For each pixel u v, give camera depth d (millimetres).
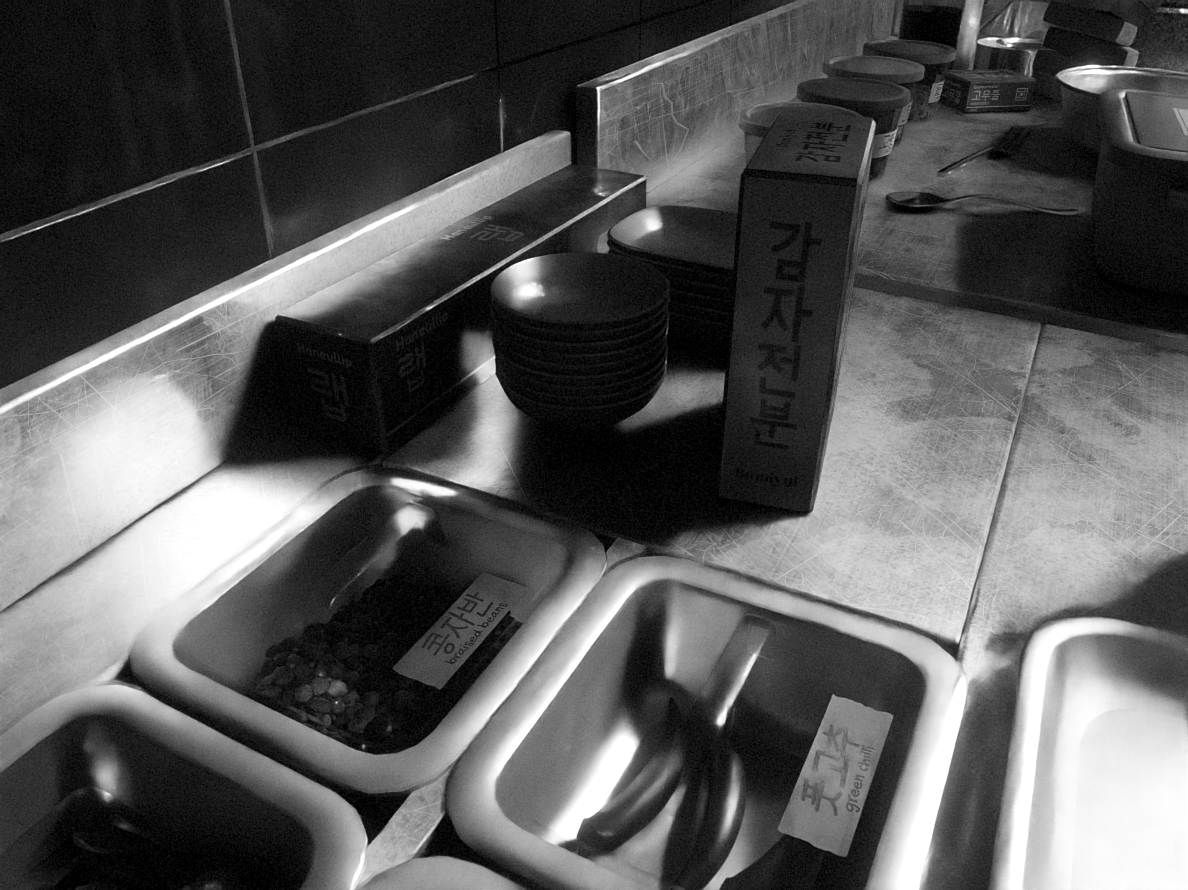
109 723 361
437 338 537
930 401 571
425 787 337
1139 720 355
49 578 434
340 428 531
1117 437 535
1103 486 494
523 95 734
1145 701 362
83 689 372
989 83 1189
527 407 523
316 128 546
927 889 301
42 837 357
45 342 426
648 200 898
